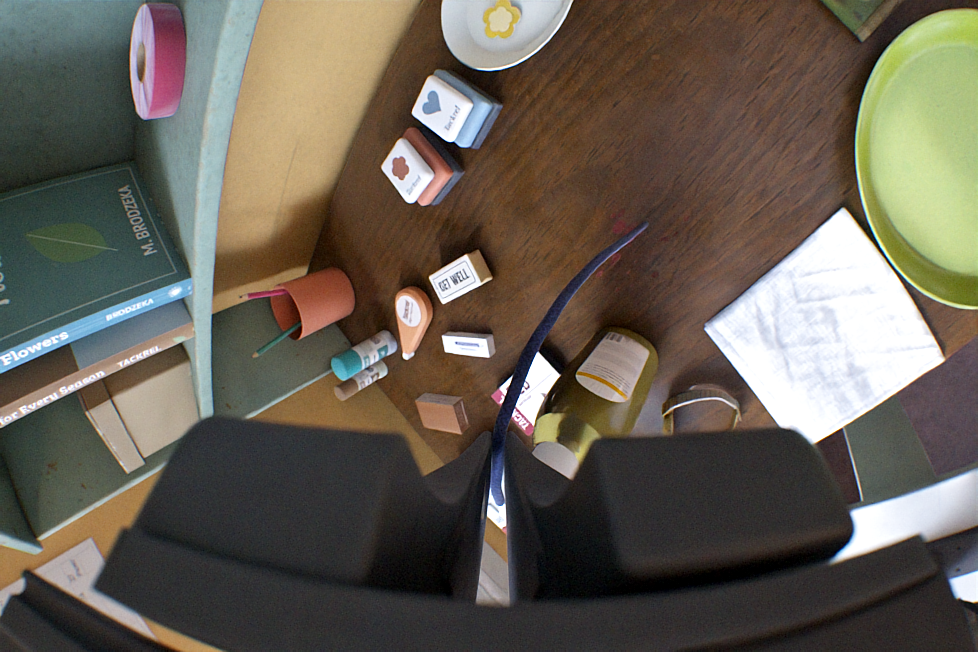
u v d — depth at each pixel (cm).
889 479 31.0
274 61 32.2
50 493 27.9
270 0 26.2
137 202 23.2
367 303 57.1
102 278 19.1
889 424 37.1
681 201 29.0
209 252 22.2
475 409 52.0
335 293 54.9
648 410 37.5
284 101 37.4
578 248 36.0
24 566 33.9
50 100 16.2
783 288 25.9
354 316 60.2
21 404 16.1
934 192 16.1
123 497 51.0
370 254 52.9
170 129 18.3
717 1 20.9
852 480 82.7
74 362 19.4
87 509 29.9
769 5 18.9
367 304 57.2
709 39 22.6
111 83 19.2
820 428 26.9
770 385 28.9
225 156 17.7
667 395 35.7
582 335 39.1
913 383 66.2
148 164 23.0
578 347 39.8
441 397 54.0
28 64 13.2
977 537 17.4
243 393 49.0
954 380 58.1
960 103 12.5
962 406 57.3
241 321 54.7
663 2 23.2
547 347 42.0
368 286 55.6
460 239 43.5
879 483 31.8
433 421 54.6
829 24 16.9
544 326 12.8
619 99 28.6
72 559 39.6
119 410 27.3
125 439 29.8
